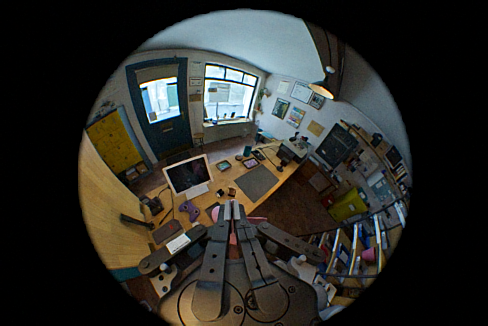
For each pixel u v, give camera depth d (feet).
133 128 2.625
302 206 5.852
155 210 1.269
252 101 7.823
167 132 4.576
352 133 2.834
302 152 3.481
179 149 6.429
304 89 4.287
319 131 5.221
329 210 5.609
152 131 3.818
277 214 5.156
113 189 0.500
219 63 3.144
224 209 0.309
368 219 2.659
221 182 2.232
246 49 1.960
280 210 5.358
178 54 1.431
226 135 8.406
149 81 1.621
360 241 0.978
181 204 1.547
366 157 2.648
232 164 2.703
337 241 1.663
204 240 0.182
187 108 4.529
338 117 3.609
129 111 1.844
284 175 2.904
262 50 1.846
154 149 4.688
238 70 4.376
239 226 0.217
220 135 7.897
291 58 1.834
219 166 2.513
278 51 1.618
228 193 2.042
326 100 3.633
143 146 3.850
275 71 4.326
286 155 3.182
